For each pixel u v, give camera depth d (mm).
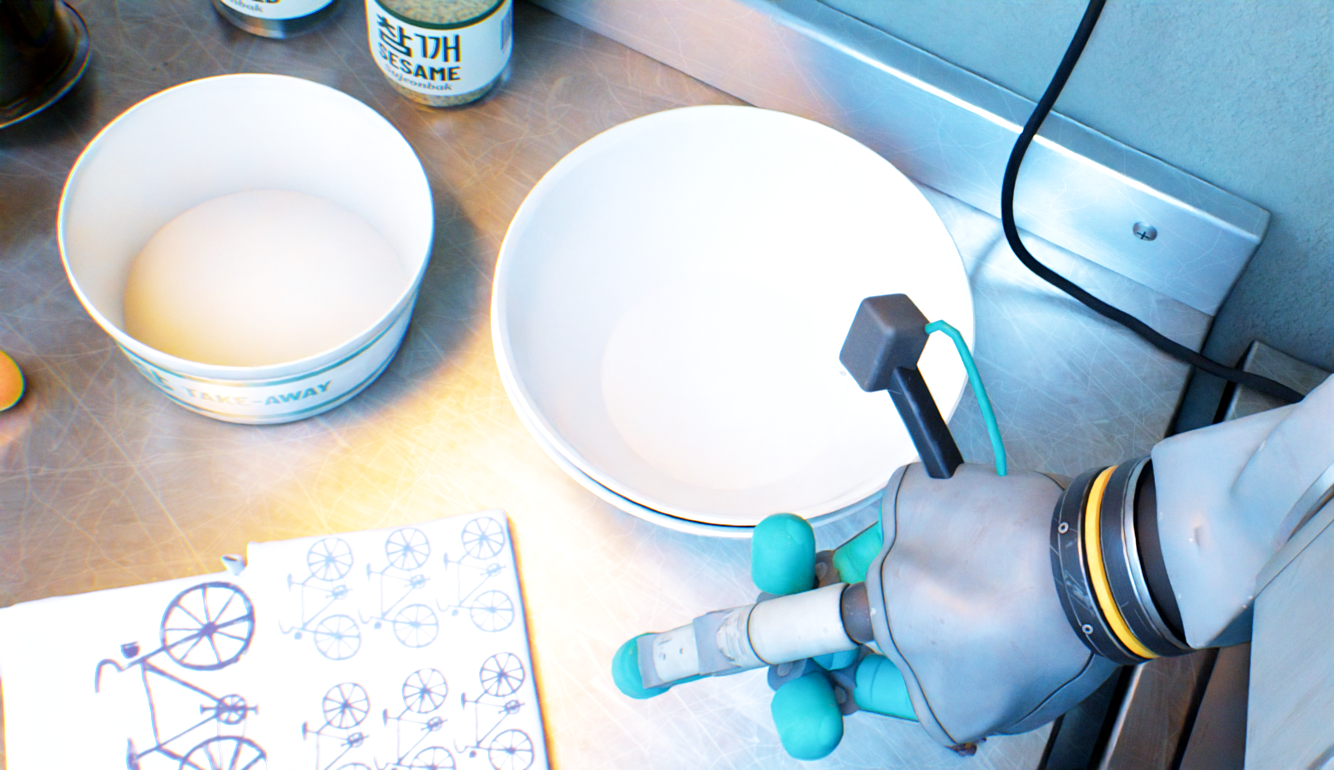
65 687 754
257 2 899
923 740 846
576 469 780
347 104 843
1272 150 911
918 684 580
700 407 868
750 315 897
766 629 589
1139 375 964
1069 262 985
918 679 579
